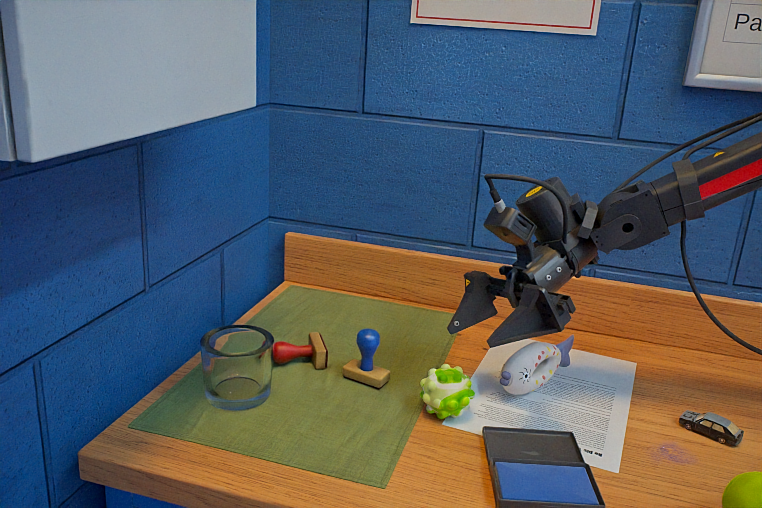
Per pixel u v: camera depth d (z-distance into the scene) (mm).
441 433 851
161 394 897
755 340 1079
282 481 748
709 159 822
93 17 539
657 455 834
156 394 896
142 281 922
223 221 1113
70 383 812
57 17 503
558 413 908
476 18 1071
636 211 826
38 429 772
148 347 959
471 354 1052
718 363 1072
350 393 924
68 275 782
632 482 782
